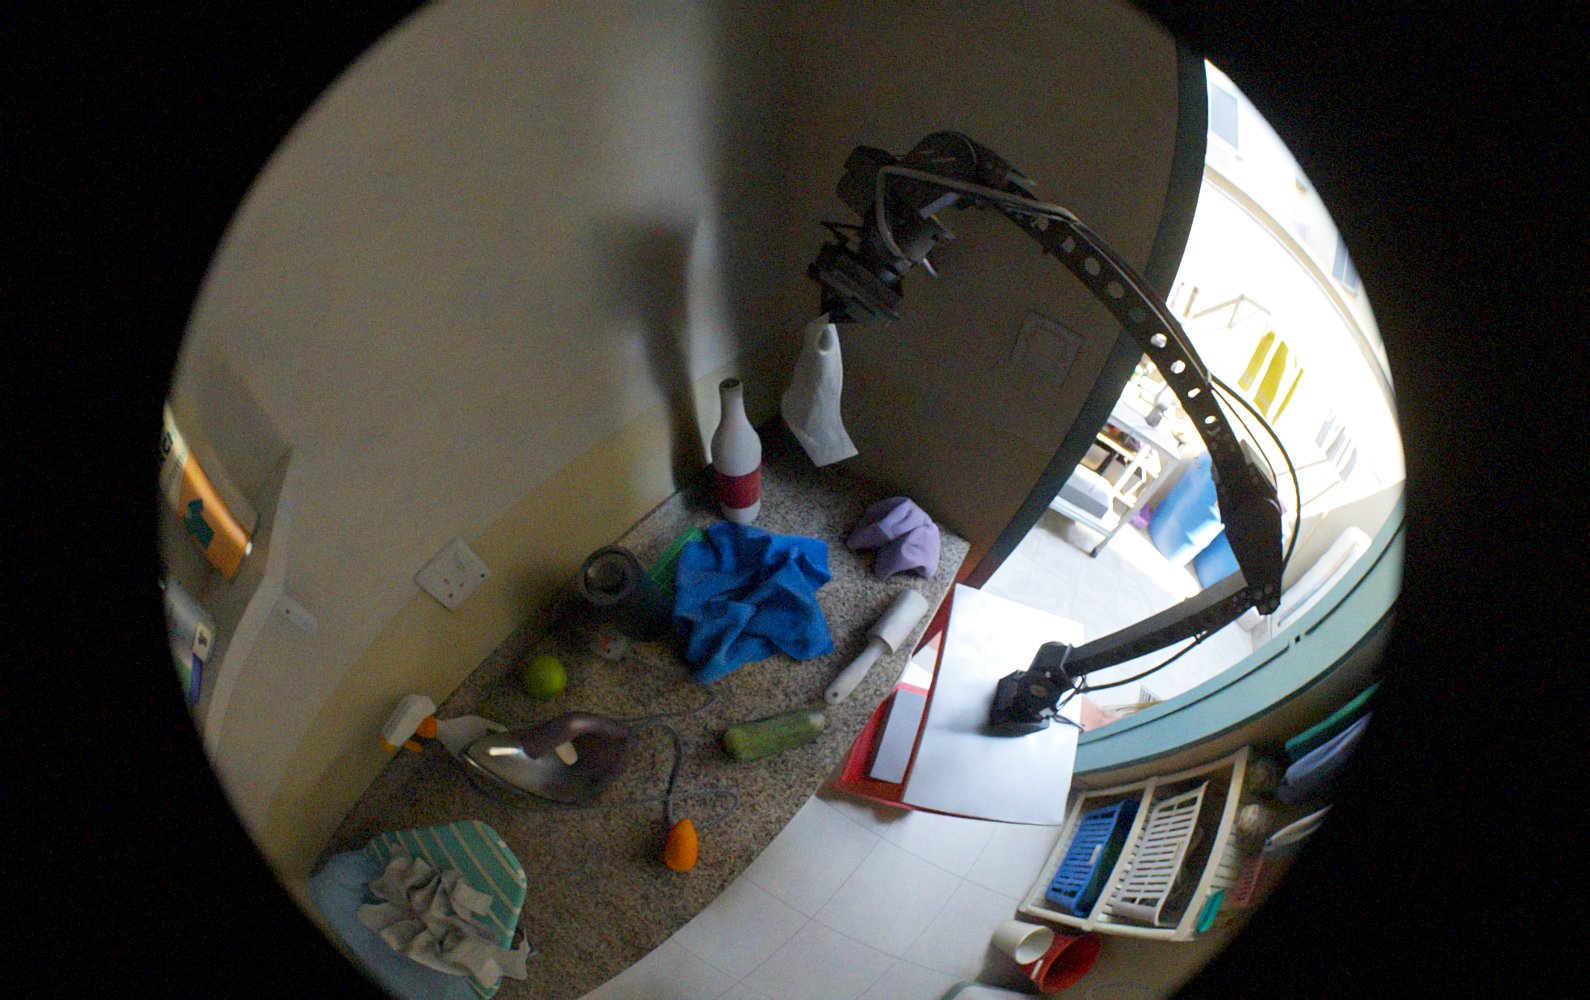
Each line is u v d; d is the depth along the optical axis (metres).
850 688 0.500
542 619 0.533
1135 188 0.183
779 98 0.334
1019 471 0.557
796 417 0.557
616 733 0.399
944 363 0.534
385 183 0.100
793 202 0.488
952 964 0.579
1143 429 1.173
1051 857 0.796
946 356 0.524
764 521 0.723
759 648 0.564
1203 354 1.175
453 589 0.371
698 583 0.587
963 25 0.134
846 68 0.267
